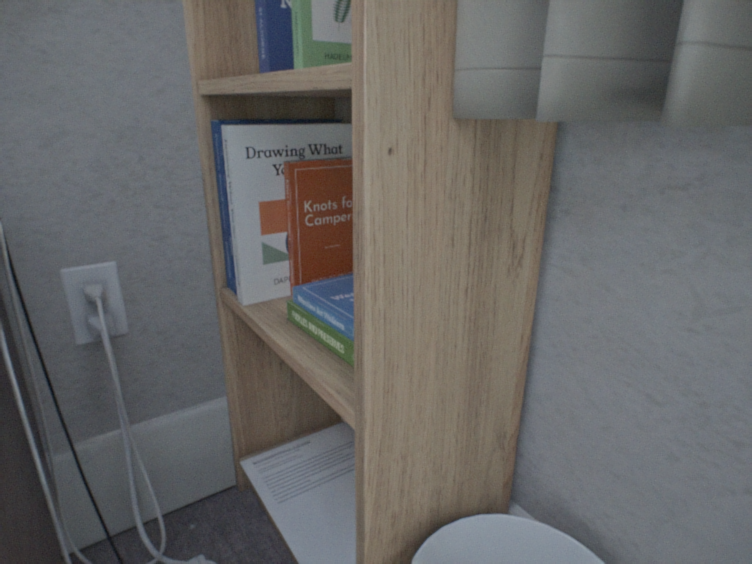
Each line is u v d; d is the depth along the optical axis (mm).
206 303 797
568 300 512
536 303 547
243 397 843
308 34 523
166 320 768
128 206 691
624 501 501
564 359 530
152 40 650
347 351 539
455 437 515
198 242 761
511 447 584
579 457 538
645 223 431
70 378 713
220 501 876
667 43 296
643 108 306
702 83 222
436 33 359
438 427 493
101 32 617
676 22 293
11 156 602
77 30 603
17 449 467
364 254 380
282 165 671
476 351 493
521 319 521
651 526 481
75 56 609
